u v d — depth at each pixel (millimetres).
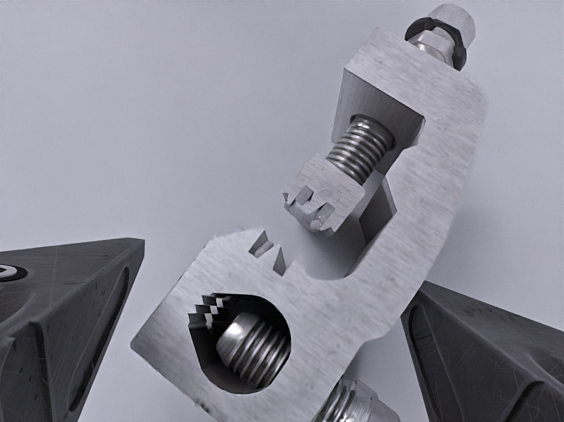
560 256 121
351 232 125
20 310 50
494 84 135
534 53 137
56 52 145
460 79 92
